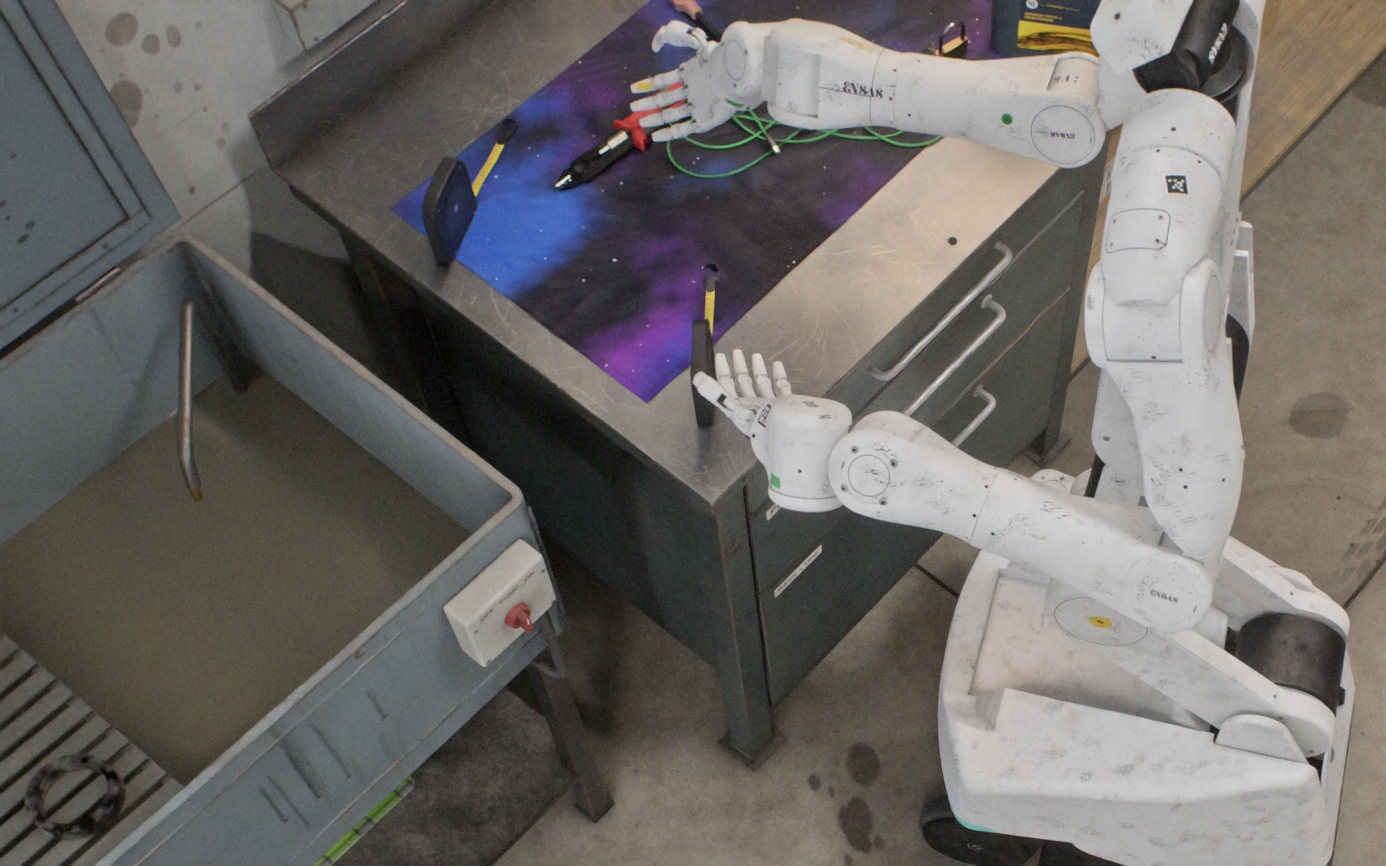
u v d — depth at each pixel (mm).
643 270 2262
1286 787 2598
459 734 2752
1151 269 1553
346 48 2269
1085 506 1732
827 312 2255
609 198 2305
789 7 2458
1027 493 1729
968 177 2358
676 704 2996
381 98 2350
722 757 2961
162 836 1902
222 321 2325
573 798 2915
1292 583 2642
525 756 2743
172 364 2302
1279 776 2593
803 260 2286
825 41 2002
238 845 2032
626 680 3009
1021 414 2983
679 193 2316
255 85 2254
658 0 2449
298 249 2482
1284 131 3309
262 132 2242
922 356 2481
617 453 2490
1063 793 2570
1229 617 2672
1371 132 3610
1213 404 1608
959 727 2596
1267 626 2611
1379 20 3434
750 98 2133
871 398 2430
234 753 1918
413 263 2246
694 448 2159
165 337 2265
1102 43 1596
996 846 2798
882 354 2365
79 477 2295
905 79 2002
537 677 2447
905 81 2002
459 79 2372
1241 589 2594
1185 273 1560
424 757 2255
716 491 2136
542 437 2649
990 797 2580
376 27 2288
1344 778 3012
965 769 2572
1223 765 2594
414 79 2367
